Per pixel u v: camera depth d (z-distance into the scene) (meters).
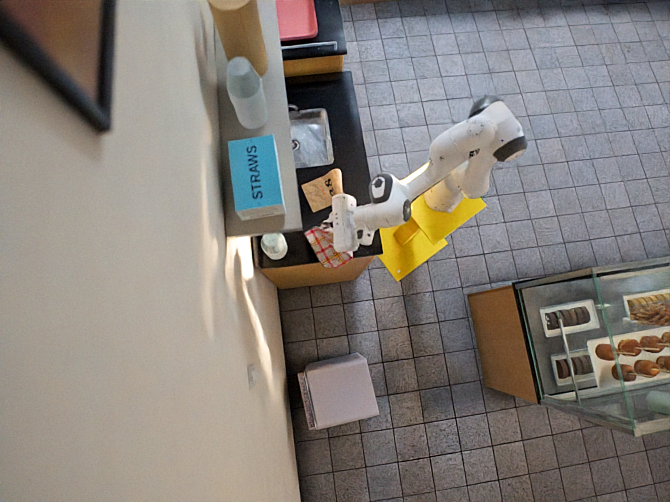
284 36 1.626
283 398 1.908
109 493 0.348
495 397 2.289
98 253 0.391
